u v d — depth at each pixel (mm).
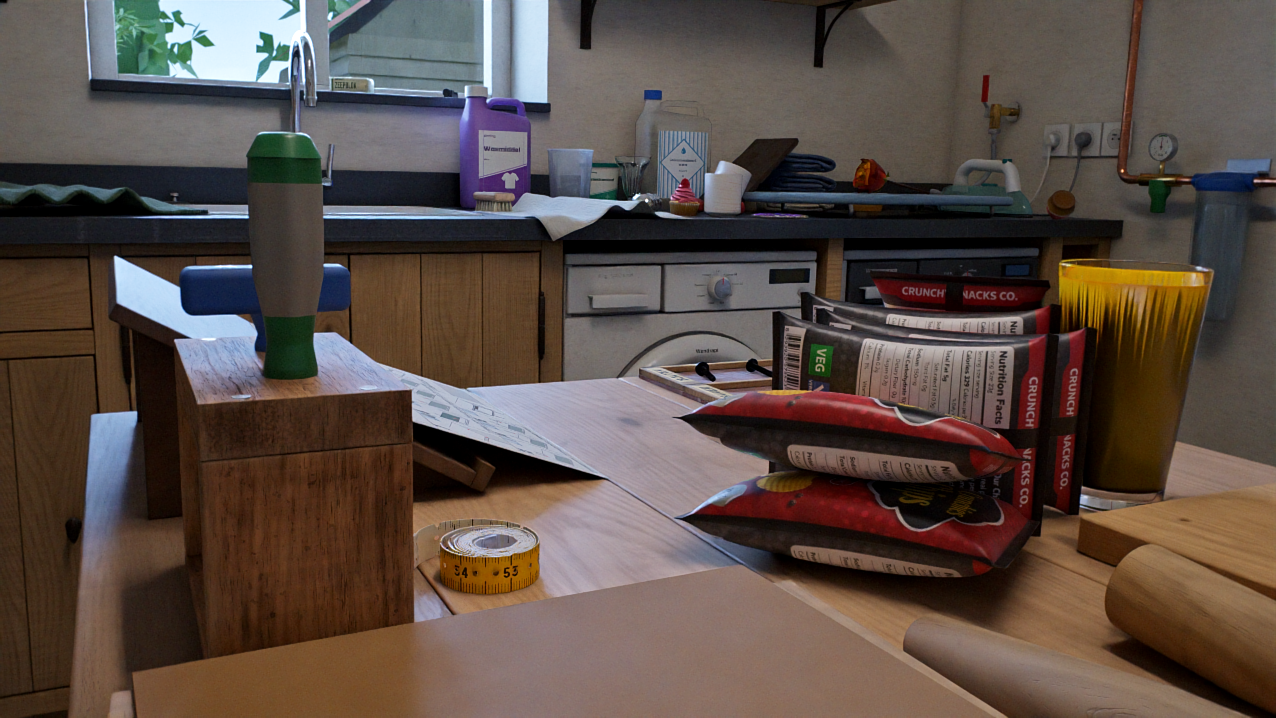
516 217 1987
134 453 753
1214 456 814
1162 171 2442
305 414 404
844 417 534
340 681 344
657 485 705
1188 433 2505
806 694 343
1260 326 2333
